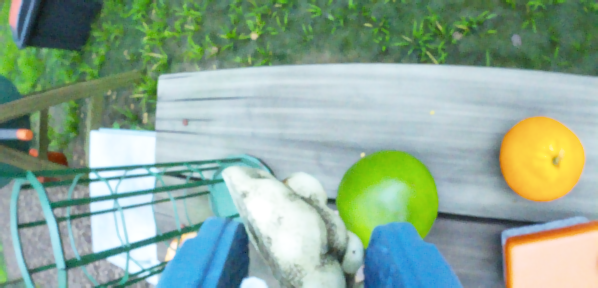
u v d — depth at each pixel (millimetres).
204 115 329
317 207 91
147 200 648
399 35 935
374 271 89
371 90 253
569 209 187
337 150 268
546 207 196
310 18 1062
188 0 1306
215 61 1246
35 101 948
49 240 2079
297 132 283
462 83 222
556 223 185
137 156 658
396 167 185
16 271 2666
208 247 74
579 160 152
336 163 268
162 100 357
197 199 337
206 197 331
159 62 1352
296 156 284
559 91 189
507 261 175
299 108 281
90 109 1181
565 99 187
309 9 1062
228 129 315
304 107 279
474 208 221
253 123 302
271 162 295
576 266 150
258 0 1152
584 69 692
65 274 113
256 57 1160
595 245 145
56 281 2085
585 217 181
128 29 1508
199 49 1251
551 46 733
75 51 1708
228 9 1214
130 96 1399
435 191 189
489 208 216
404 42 929
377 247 90
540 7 737
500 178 212
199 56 1266
